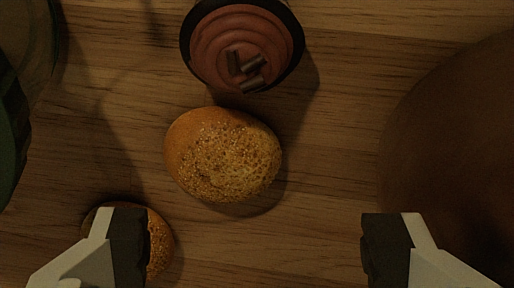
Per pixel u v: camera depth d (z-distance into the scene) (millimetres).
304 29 347
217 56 301
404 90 358
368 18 337
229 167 366
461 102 296
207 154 366
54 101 407
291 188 415
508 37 314
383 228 157
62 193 455
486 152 257
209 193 381
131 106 398
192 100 388
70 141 424
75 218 468
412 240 152
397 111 352
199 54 308
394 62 349
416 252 148
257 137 366
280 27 303
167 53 371
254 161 365
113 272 168
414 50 343
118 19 364
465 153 267
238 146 363
